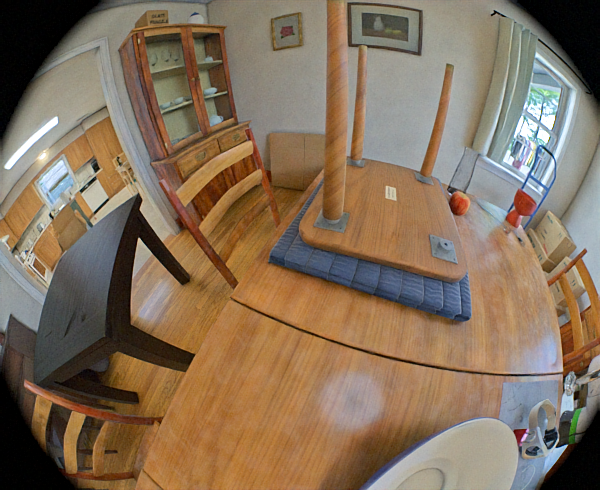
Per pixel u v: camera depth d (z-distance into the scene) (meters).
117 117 0.586
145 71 0.444
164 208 1.374
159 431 0.152
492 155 0.836
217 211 0.508
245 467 0.141
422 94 0.864
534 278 0.290
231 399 0.217
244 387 0.231
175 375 0.796
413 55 0.642
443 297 0.273
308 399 0.221
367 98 1.083
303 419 0.200
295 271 0.368
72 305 0.269
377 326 0.287
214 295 1.170
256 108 1.448
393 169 0.546
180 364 0.583
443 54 0.516
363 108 0.412
